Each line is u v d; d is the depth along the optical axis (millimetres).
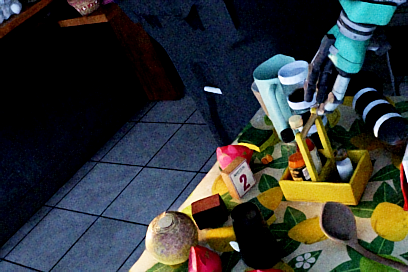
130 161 3444
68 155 3539
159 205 2970
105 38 3718
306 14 2353
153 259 1437
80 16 3362
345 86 968
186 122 3564
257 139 1635
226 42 2238
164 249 1331
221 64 2360
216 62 2377
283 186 1392
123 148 3607
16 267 3017
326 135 1378
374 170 1387
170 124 3622
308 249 1264
